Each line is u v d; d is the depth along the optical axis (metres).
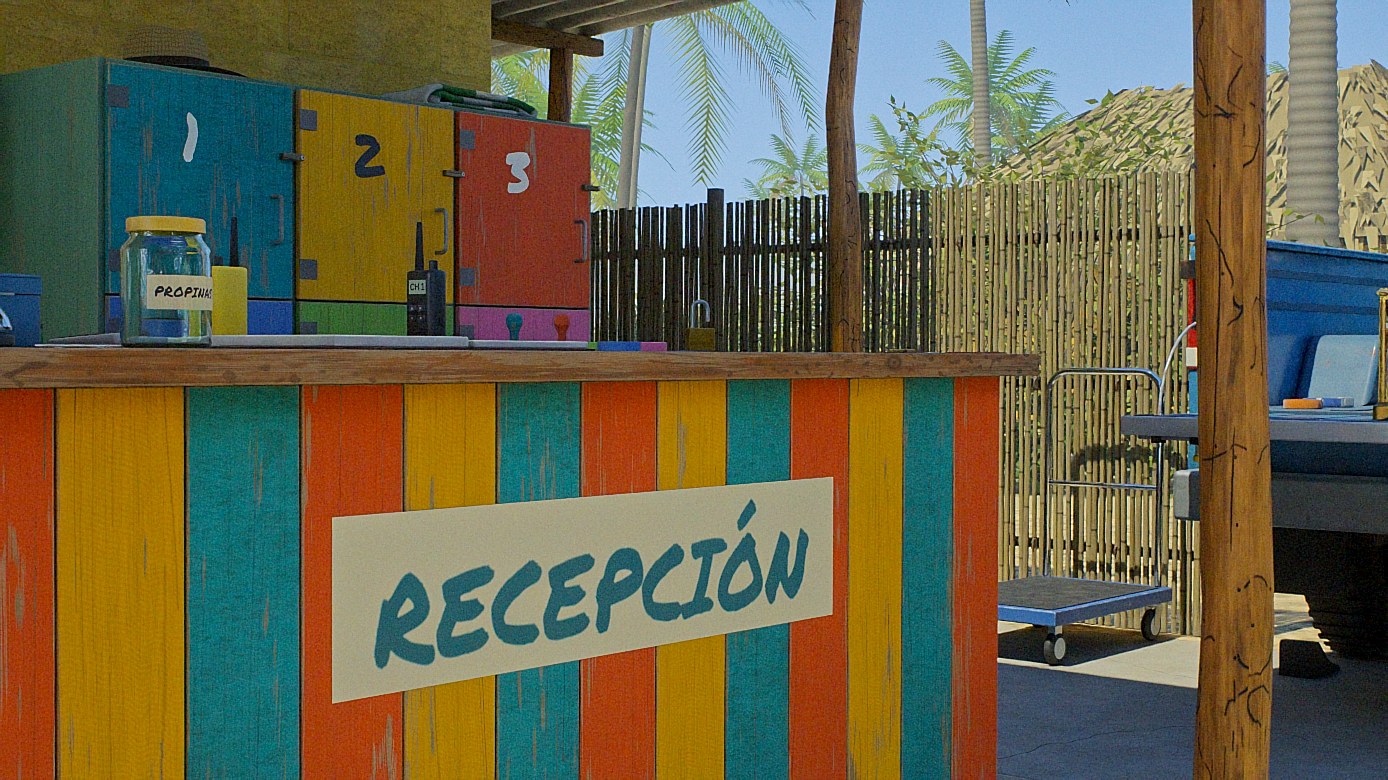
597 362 2.163
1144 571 5.907
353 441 1.949
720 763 2.428
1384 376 4.104
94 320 3.257
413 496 2.014
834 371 2.524
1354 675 5.072
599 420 2.238
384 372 1.917
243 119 3.456
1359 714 4.518
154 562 1.767
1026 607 5.224
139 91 3.286
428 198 3.809
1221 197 2.781
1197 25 2.802
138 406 1.750
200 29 3.890
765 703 2.499
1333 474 4.537
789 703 2.542
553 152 4.086
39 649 1.676
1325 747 4.135
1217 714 2.786
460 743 2.074
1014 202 6.199
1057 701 4.671
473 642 2.085
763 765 2.498
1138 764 3.954
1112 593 5.519
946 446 2.834
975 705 2.912
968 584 2.890
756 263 6.958
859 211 6.423
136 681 1.754
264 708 1.868
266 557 1.866
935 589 2.817
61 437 1.689
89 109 3.259
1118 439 5.959
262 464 1.861
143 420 1.755
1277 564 5.152
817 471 2.580
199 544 1.805
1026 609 5.202
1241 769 2.775
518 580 2.138
